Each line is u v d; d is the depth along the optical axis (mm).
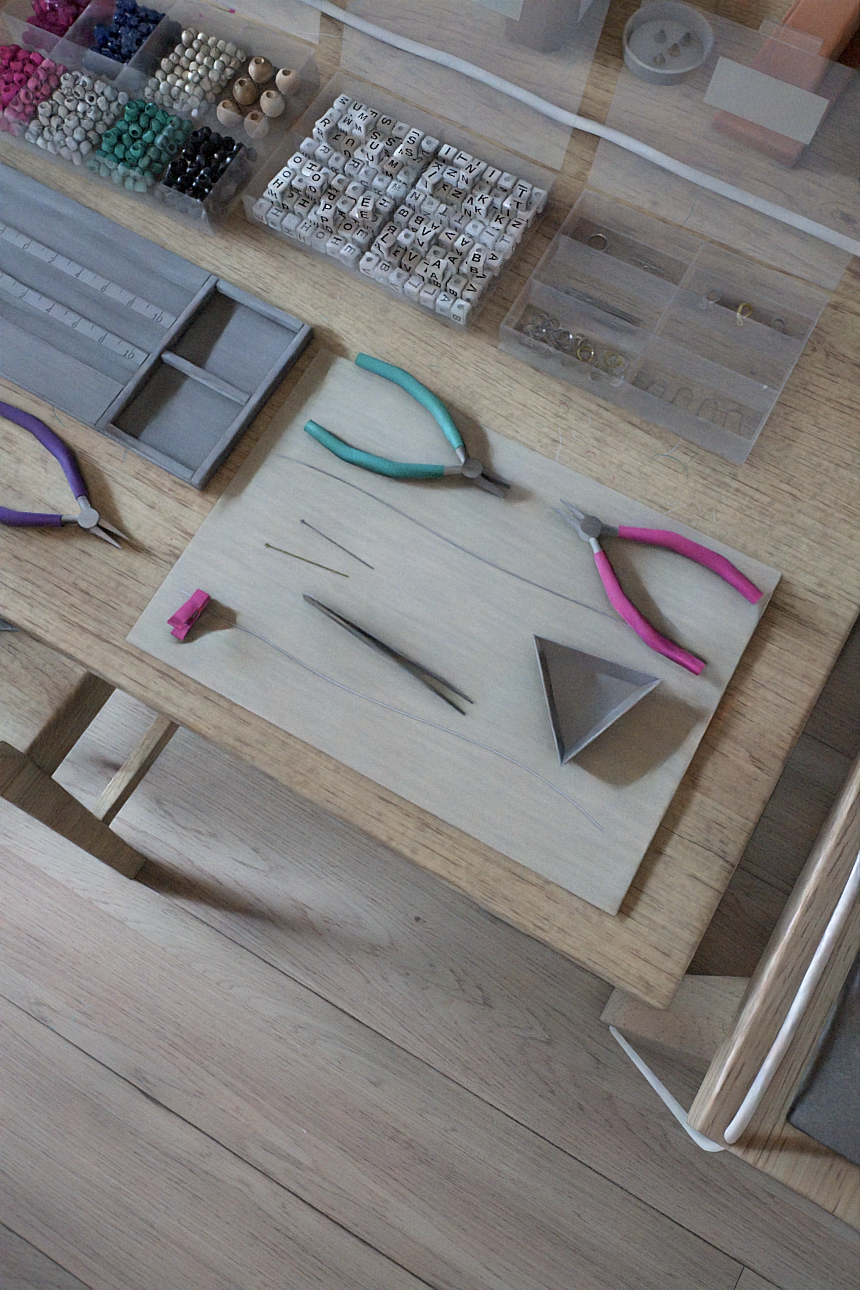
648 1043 1020
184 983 1236
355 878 1268
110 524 598
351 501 596
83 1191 1170
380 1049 1210
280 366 614
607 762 548
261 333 629
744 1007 526
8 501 603
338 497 597
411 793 545
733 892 1255
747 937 1239
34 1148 1185
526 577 580
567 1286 1134
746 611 571
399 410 613
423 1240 1150
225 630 574
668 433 608
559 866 532
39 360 618
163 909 1262
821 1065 492
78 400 610
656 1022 908
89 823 1052
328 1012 1223
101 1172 1176
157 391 619
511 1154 1174
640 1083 1193
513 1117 1185
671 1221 1151
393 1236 1151
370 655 568
